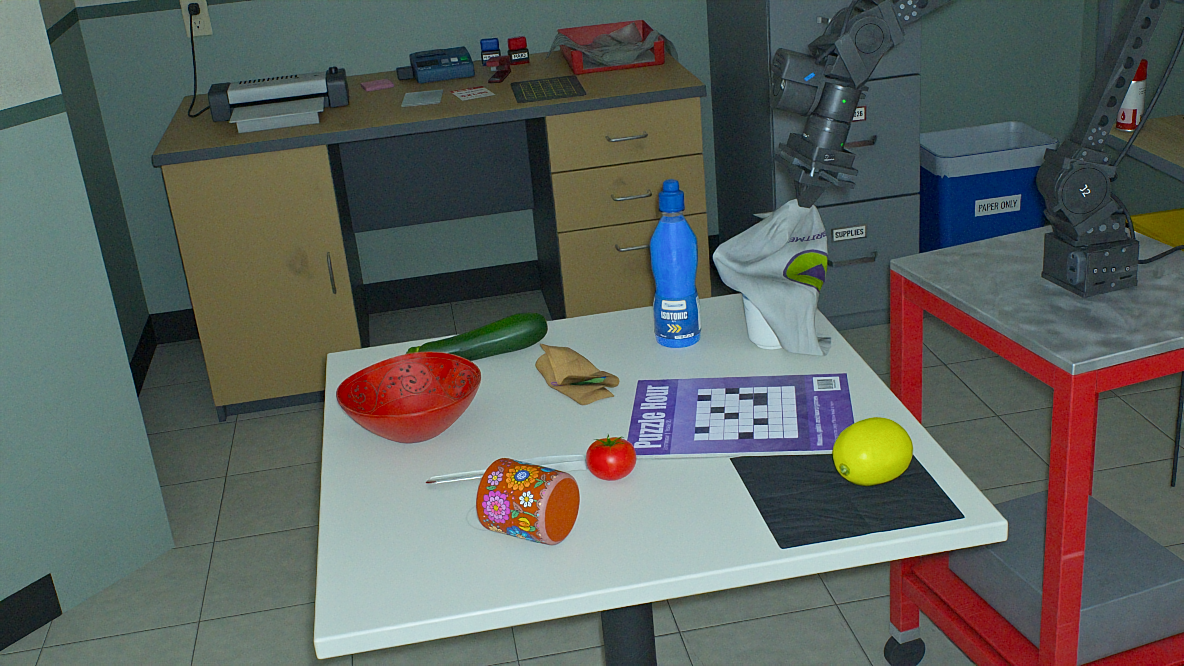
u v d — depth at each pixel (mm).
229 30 3709
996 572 2056
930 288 1933
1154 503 2724
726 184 3971
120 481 2769
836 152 1710
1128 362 1676
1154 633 1971
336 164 3518
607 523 1440
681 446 1571
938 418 3143
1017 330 1751
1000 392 3237
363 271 4040
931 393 3265
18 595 2617
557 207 3385
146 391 3703
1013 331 1753
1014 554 2045
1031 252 2003
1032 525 2115
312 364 3437
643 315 1969
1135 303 1796
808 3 3275
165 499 3117
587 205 3396
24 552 2615
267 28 3724
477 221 4039
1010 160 3810
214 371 3401
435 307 4096
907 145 3461
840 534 1377
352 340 3430
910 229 3555
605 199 3398
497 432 1662
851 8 1655
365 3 3742
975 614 2080
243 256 3299
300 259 3326
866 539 1366
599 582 1337
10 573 2598
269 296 3349
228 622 2628
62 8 3471
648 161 3380
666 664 2383
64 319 2600
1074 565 1768
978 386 3277
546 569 1368
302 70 3784
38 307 2550
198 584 2765
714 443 1570
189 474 3222
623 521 1440
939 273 1959
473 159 3855
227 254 3290
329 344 3424
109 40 3667
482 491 1400
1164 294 1815
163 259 3924
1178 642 1974
